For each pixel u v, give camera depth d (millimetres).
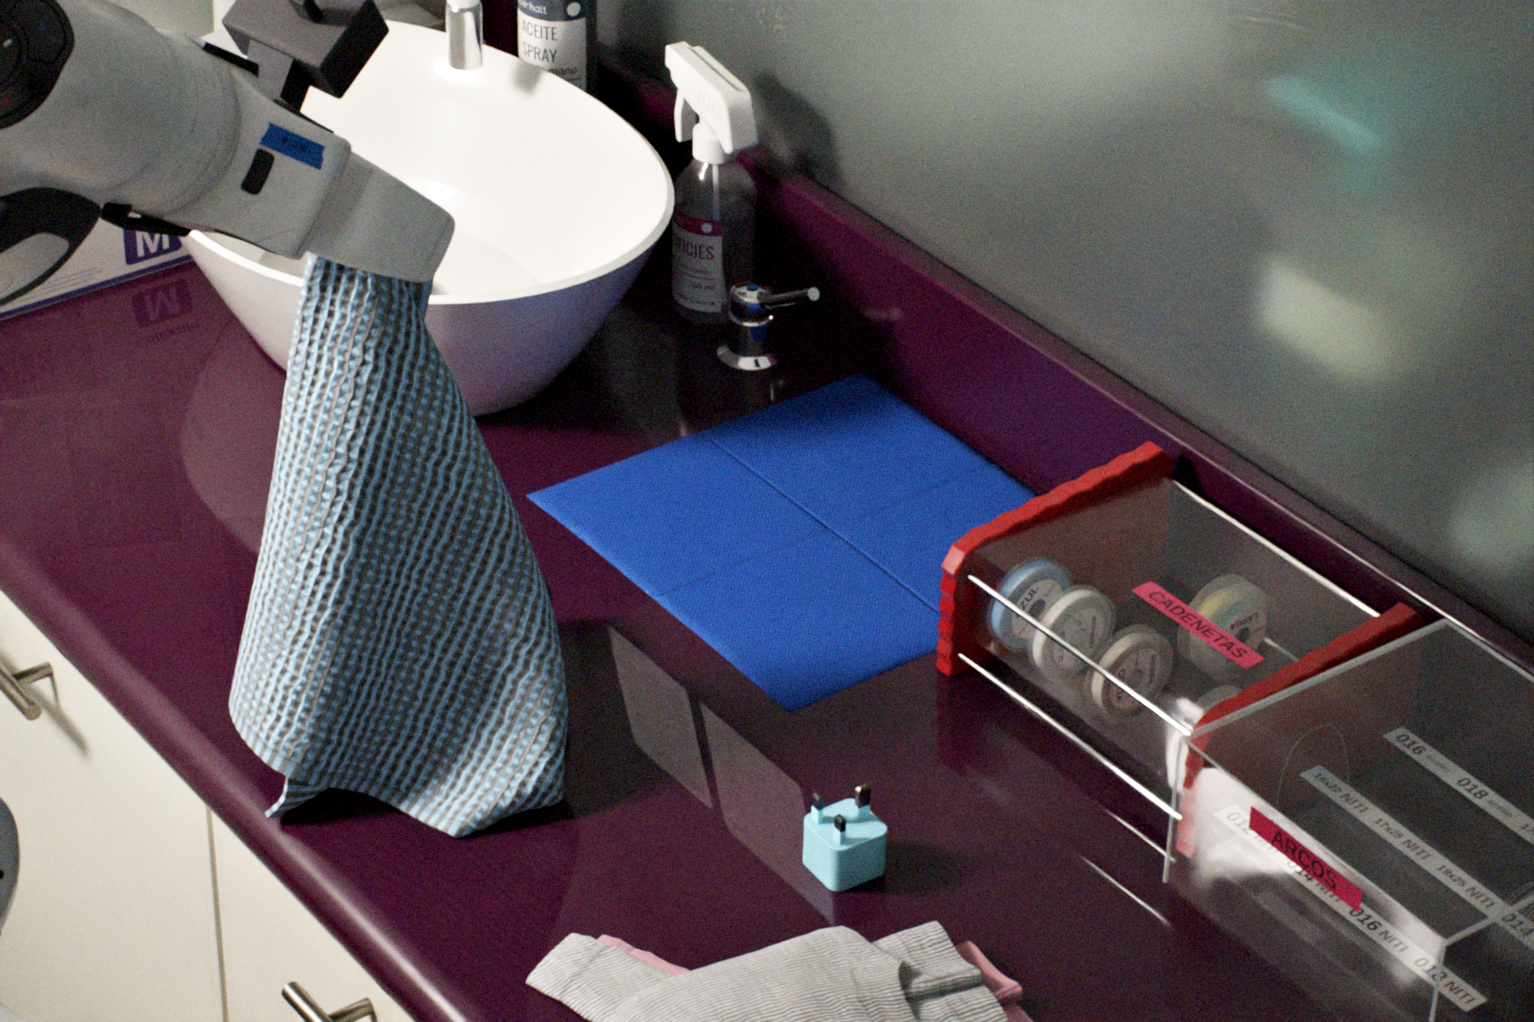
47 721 2277
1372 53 1939
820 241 2402
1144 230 2153
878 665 2110
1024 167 2232
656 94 2524
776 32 2415
